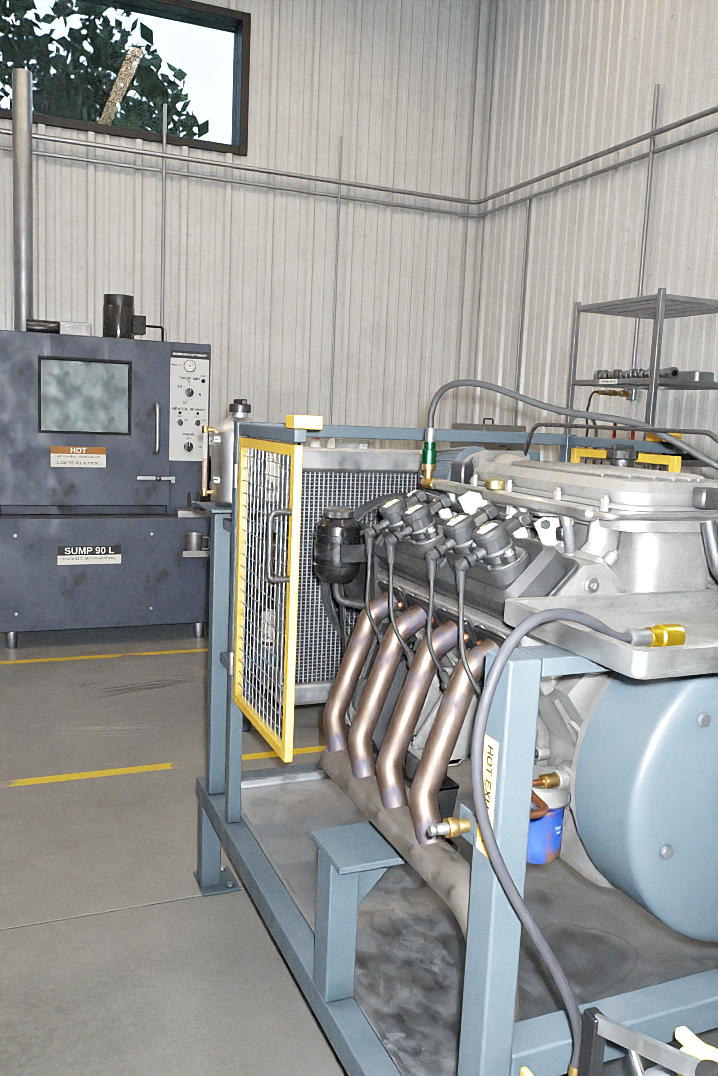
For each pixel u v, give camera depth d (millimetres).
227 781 1987
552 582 1177
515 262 5550
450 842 1410
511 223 5586
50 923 2040
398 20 5514
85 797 2703
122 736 3214
